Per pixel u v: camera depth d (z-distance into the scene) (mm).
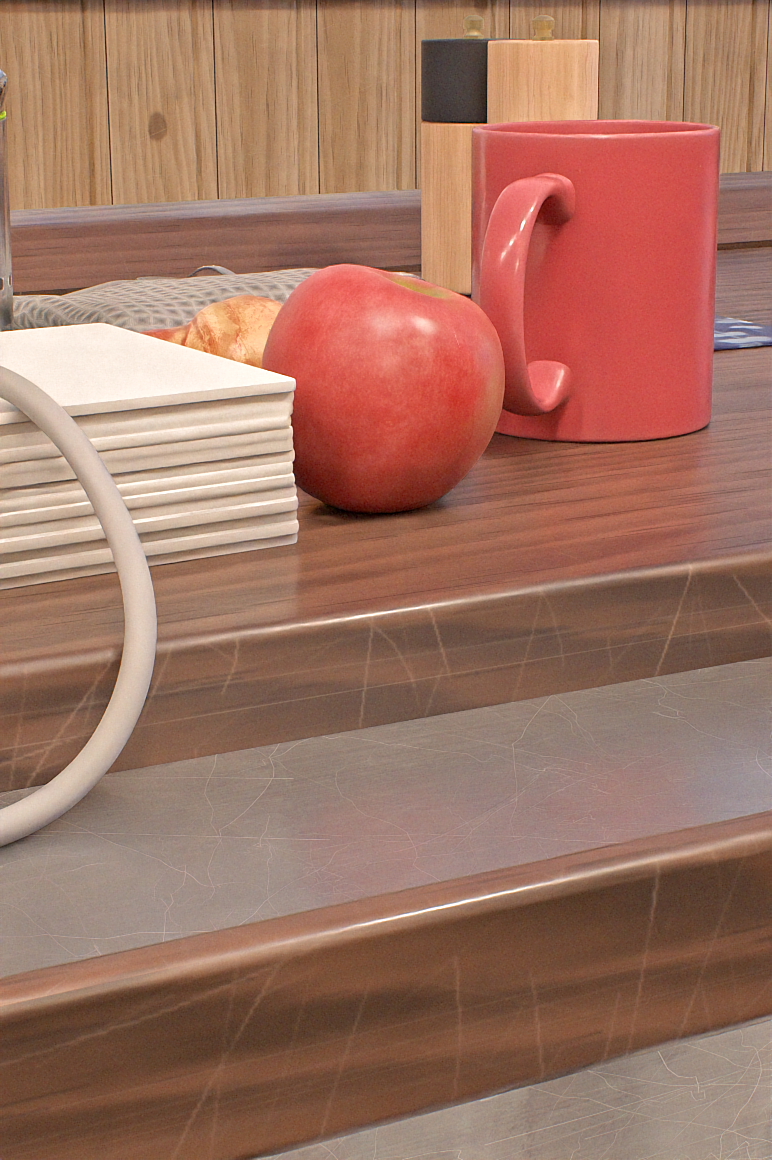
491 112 945
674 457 651
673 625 531
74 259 1041
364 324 553
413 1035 371
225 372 549
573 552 539
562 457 652
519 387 638
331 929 360
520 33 2763
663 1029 398
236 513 536
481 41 970
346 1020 364
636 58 2853
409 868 413
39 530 510
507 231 626
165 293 796
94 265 1040
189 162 2595
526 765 469
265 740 484
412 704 500
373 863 416
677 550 540
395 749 479
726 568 535
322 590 506
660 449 663
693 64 2897
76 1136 345
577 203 652
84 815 442
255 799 450
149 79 2547
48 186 2520
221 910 395
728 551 539
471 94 976
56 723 459
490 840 427
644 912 389
